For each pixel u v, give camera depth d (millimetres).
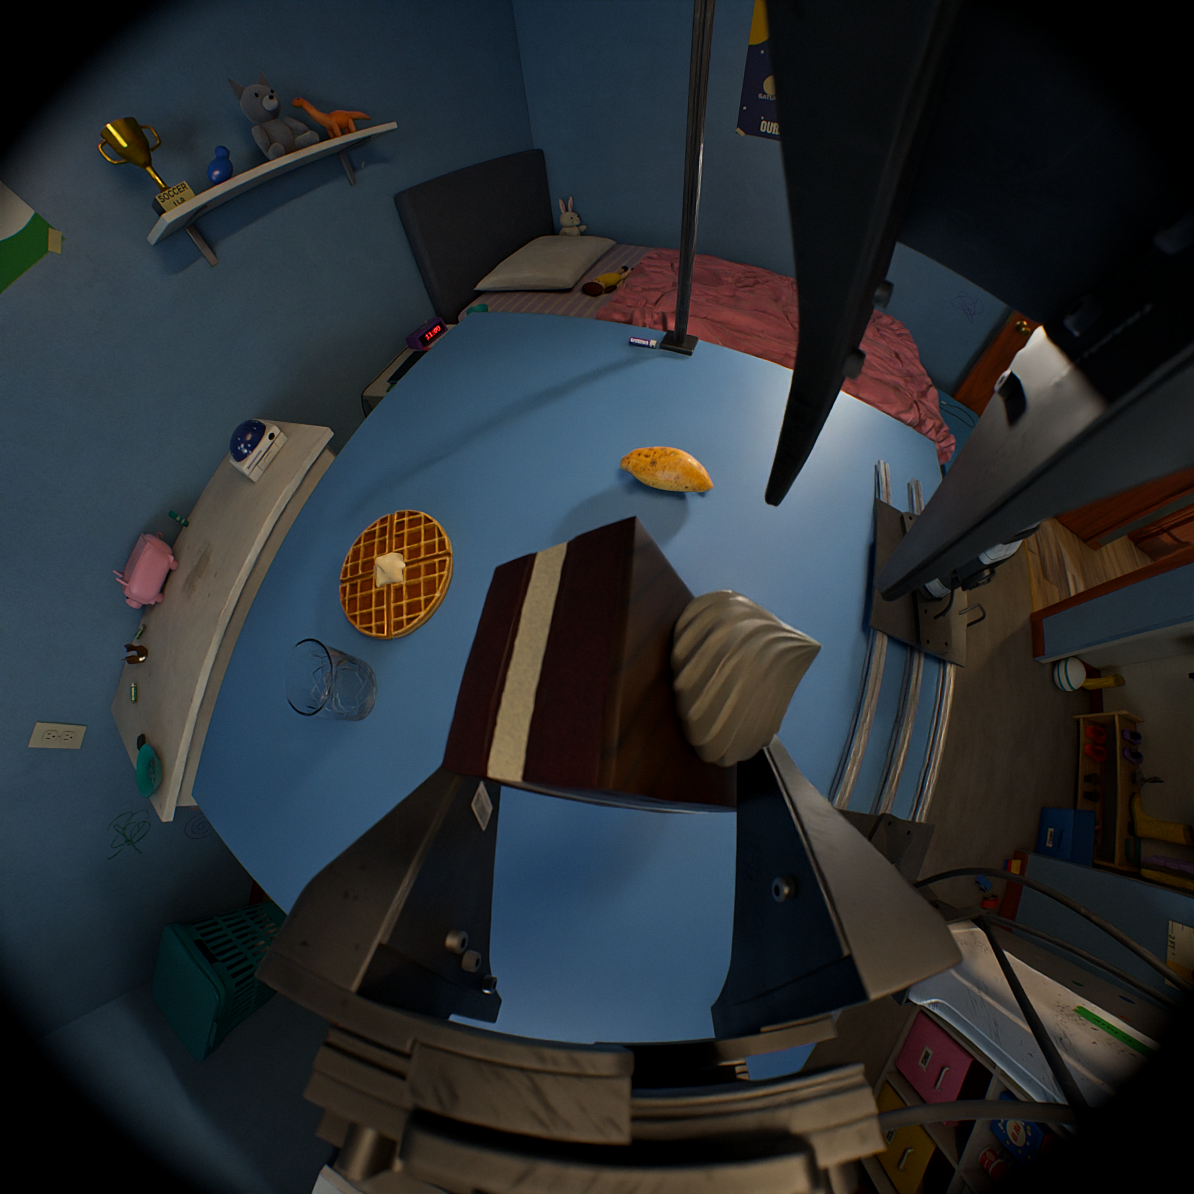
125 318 248
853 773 313
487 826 81
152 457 422
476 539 467
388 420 575
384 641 424
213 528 530
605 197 1199
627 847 326
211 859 638
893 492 462
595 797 64
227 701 396
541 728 60
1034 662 1011
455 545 466
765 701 59
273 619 445
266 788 346
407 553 452
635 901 299
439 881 53
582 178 1113
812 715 361
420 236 810
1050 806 719
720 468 486
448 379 601
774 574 426
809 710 364
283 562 483
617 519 464
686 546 446
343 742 376
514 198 1046
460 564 455
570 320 650
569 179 1130
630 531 75
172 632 442
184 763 360
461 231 944
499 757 62
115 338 248
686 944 270
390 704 394
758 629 64
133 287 234
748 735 60
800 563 429
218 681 460
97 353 229
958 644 341
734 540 445
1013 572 1206
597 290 1098
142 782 304
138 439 374
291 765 362
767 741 65
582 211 1308
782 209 961
